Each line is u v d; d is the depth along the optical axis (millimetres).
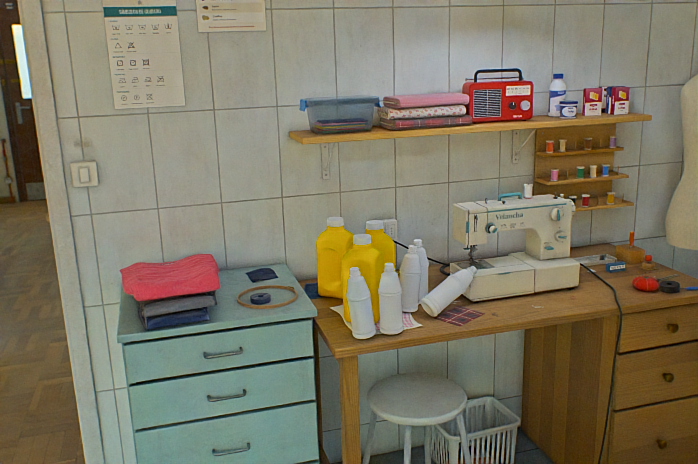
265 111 2242
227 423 1965
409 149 2415
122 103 2110
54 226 2131
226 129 2221
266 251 2357
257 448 2012
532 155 2559
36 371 3480
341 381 1934
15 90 7312
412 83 2361
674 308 2171
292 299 2004
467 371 2707
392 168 2414
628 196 2724
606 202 2578
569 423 2459
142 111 2135
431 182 2469
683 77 2664
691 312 2194
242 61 2184
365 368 2575
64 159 2105
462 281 2050
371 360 2574
